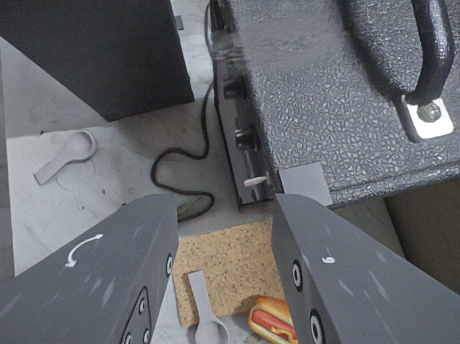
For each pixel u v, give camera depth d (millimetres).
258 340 352
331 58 131
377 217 396
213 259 369
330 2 139
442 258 329
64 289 50
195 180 397
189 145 409
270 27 133
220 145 411
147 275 61
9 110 410
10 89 418
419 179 119
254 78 127
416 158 121
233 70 186
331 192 117
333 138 122
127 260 59
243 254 372
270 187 153
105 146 403
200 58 443
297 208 84
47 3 185
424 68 112
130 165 398
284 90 126
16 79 422
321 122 123
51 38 216
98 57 253
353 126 124
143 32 238
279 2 138
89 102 327
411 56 133
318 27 135
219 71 275
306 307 57
